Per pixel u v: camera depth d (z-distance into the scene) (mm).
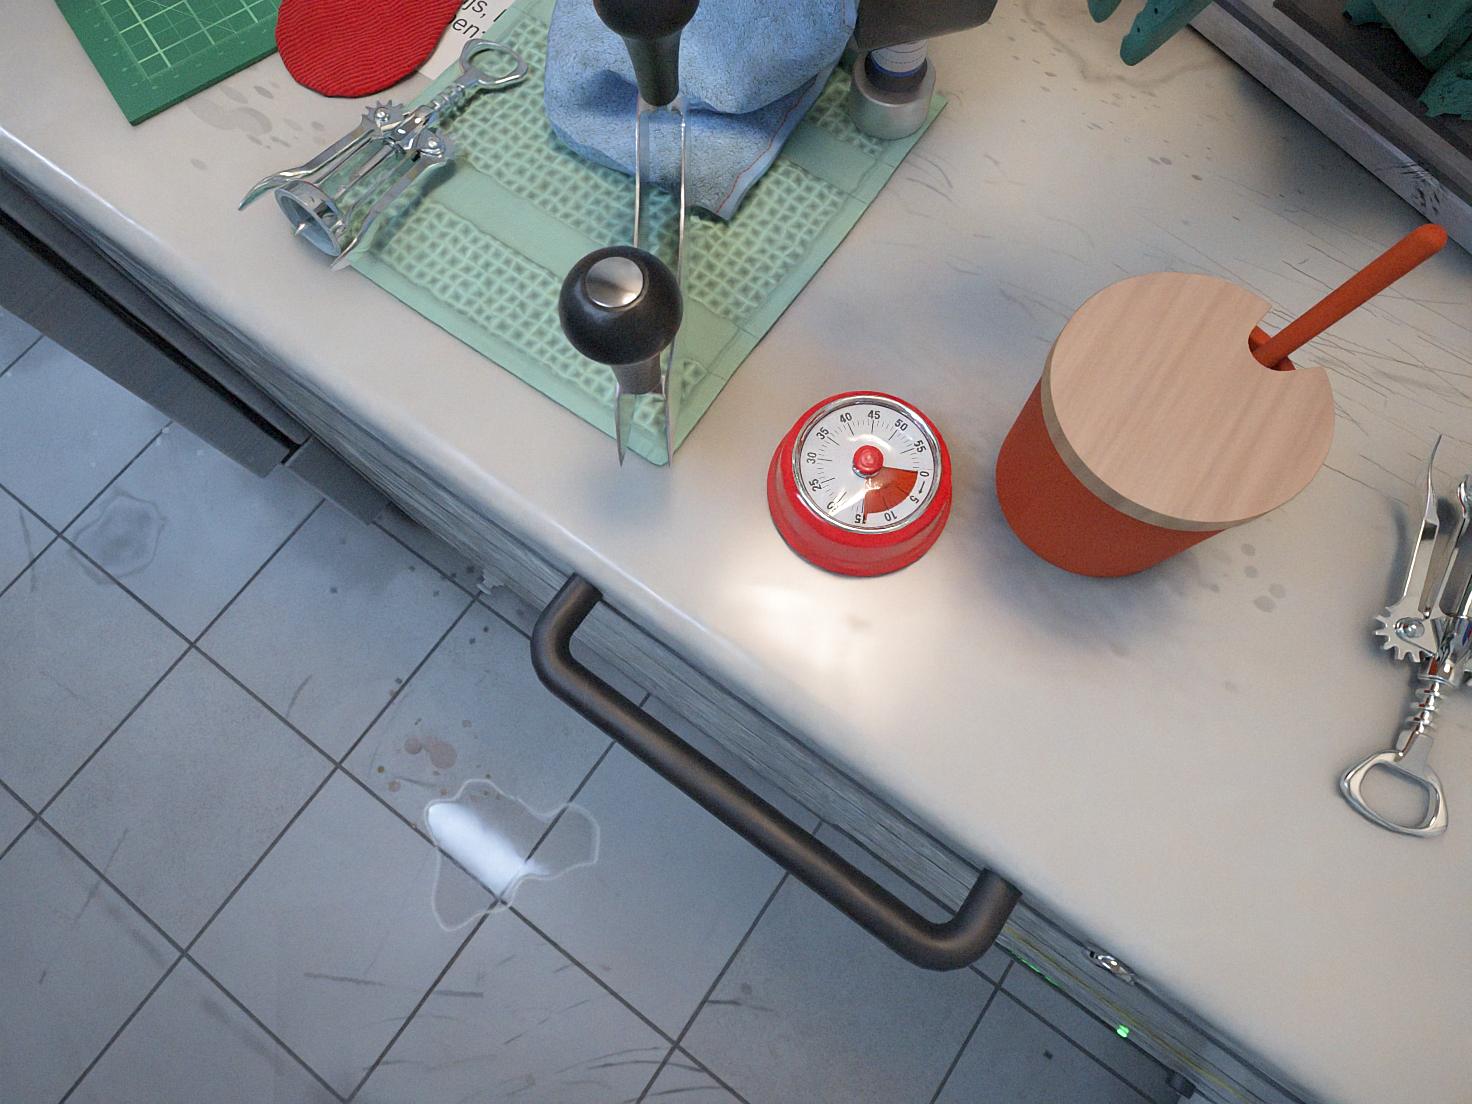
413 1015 1085
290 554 1273
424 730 1190
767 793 1155
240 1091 1062
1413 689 330
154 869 1143
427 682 1211
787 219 398
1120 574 331
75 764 1188
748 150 400
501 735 1186
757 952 1096
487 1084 1058
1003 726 329
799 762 538
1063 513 298
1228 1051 340
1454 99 344
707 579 350
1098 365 271
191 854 1148
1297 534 350
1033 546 336
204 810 1165
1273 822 317
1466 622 319
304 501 1299
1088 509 283
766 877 1122
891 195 405
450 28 442
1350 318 379
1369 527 350
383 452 535
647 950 1099
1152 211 398
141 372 740
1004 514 344
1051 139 412
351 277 398
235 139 424
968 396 372
